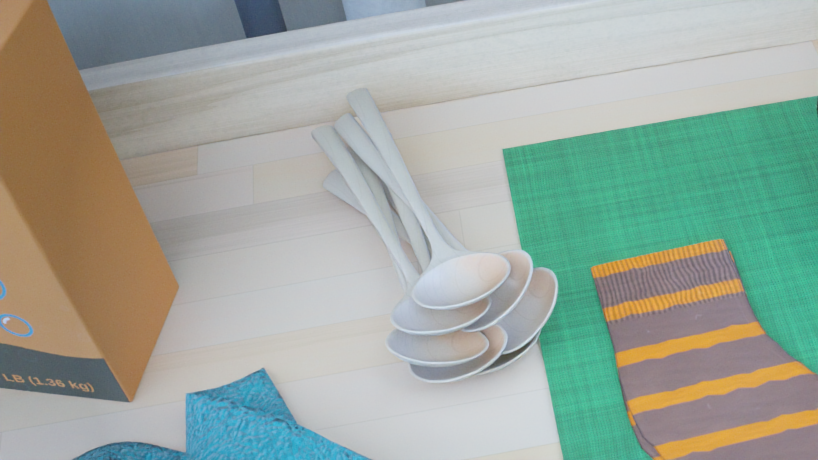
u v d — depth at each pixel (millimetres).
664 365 584
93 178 542
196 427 551
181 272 640
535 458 564
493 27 682
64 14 758
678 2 694
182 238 654
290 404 586
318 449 535
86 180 536
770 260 626
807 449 553
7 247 506
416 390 589
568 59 709
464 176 674
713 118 690
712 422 564
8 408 590
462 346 581
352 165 644
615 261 624
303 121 704
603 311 607
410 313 582
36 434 580
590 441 566
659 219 646
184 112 681
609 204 654
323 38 673
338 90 693
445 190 668
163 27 781
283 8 790
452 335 586
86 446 575
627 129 687
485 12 680
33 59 488
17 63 477
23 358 571
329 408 584
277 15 733
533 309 595
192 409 557
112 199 560
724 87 708
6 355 572
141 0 763
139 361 594
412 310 584
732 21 712
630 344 593
